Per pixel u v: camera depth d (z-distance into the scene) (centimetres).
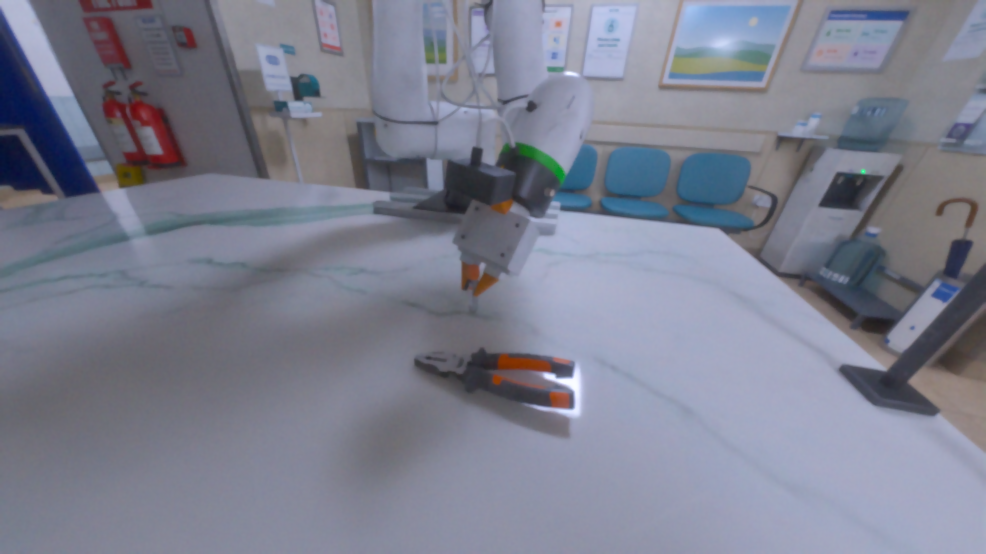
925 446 30.0
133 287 49.0
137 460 25.8
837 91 204.2
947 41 175.1
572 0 218.0
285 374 34.9
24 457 25.5
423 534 22.3
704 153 231.1
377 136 71.4
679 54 215.4
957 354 149.4
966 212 155.2
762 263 255.9
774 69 206.2
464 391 33.9
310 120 229.7
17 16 315.0
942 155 169.7
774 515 24.3
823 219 211.6
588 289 54.7
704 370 38.2
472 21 238.3
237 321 42.7
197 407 30.6
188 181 111.3
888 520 24.2
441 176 294.8
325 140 246.6
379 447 27.9
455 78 259.4
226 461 26.2
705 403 33.8
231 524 22.3
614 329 44.8
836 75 200.8
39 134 241.0
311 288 51.1
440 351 39.3
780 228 239.9
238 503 23.5
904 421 32.6
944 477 27.3
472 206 43.8
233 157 200.6
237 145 195.4
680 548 22.2
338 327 42.6
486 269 43.7
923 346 32.3
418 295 50.6
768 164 232.8
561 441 29.2
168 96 190.1
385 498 24.3
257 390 32.8
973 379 146.1
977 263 147.9
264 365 35.9
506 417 31.3
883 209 198.3
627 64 226.9
